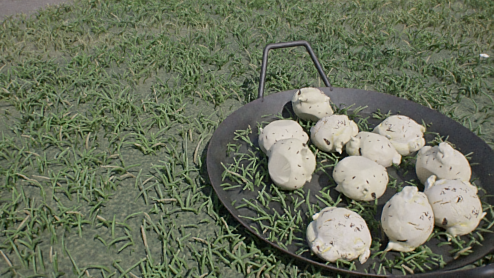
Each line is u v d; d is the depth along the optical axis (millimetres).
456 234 471
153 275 438
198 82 797
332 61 879
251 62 866
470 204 464
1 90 757
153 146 605
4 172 561
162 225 492
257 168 588
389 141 562
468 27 1058
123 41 966
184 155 609
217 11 1162
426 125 667
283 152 518
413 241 441
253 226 496
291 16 1125
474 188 493
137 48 911
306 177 523
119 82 781
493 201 524
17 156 595
